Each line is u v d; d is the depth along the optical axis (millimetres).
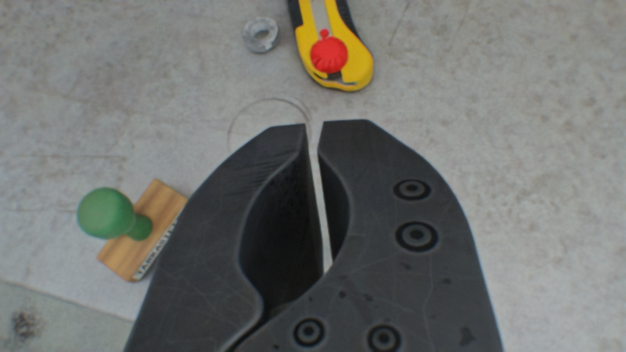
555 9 300
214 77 317
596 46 287
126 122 315
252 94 309
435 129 283
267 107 304
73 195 301
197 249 91
